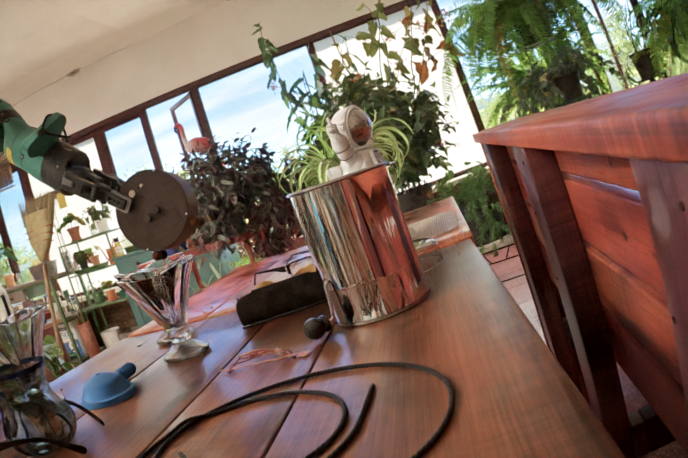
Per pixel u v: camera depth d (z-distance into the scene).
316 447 0.322
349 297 0.594
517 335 0.406
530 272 1.154
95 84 4.506
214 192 2.434
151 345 0.805
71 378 0.684
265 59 3.989
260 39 4.057
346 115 1.011
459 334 0.458
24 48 3.856
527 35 2.974
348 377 0.442
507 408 0.295
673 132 0.185
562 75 2.604
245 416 0.411
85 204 4.582
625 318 0.547
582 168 0.559
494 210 2.241
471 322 0.478
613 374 0.651
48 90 4.564
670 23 2.803
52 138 0.735
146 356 0.733
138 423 0.443
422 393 0.362
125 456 0.363
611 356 0.653
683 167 0.212
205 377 0.556
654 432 0.626
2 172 4.540
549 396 0.289
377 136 1.334
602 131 0.278
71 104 4.525
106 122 4.475
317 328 0.571
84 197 0.687
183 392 0.517
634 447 0.638
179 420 0.432
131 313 4.353
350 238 0.593
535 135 0.488
